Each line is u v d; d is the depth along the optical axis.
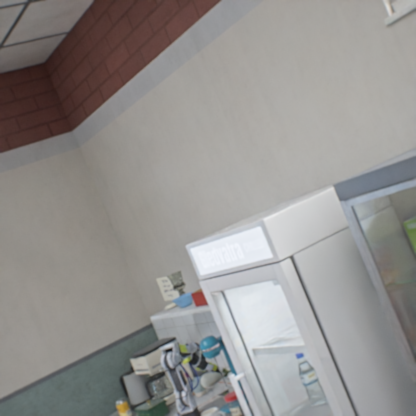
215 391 4.083
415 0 2.430
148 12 3.680
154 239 4.447
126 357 4.735
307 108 2.983
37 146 4.730
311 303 2.447
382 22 2.537
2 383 4.319
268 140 3.253
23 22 3.963
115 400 4.639
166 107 3.841
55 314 4.562
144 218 4.461
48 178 4.722
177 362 3.656
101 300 4.730
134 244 4.692
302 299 2.419
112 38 4.052
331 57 2.783
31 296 4.510
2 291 4.429
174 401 4.245
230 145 3.496
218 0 3.209
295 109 3.043
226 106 3.418
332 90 2.837
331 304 2.475
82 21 4.263
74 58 4.501
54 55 4.714
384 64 2.591
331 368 2.419
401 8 2.485
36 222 4.623
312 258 2.475
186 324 4.463
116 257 4.844
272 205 3.388
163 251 4.405
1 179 4.568
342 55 2.735
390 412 2.504
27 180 4.650
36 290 4.533
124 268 4.856
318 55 2.835
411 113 2.567
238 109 3.353
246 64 3.200
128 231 4.700
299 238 2.465
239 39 3.182
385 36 2.547
